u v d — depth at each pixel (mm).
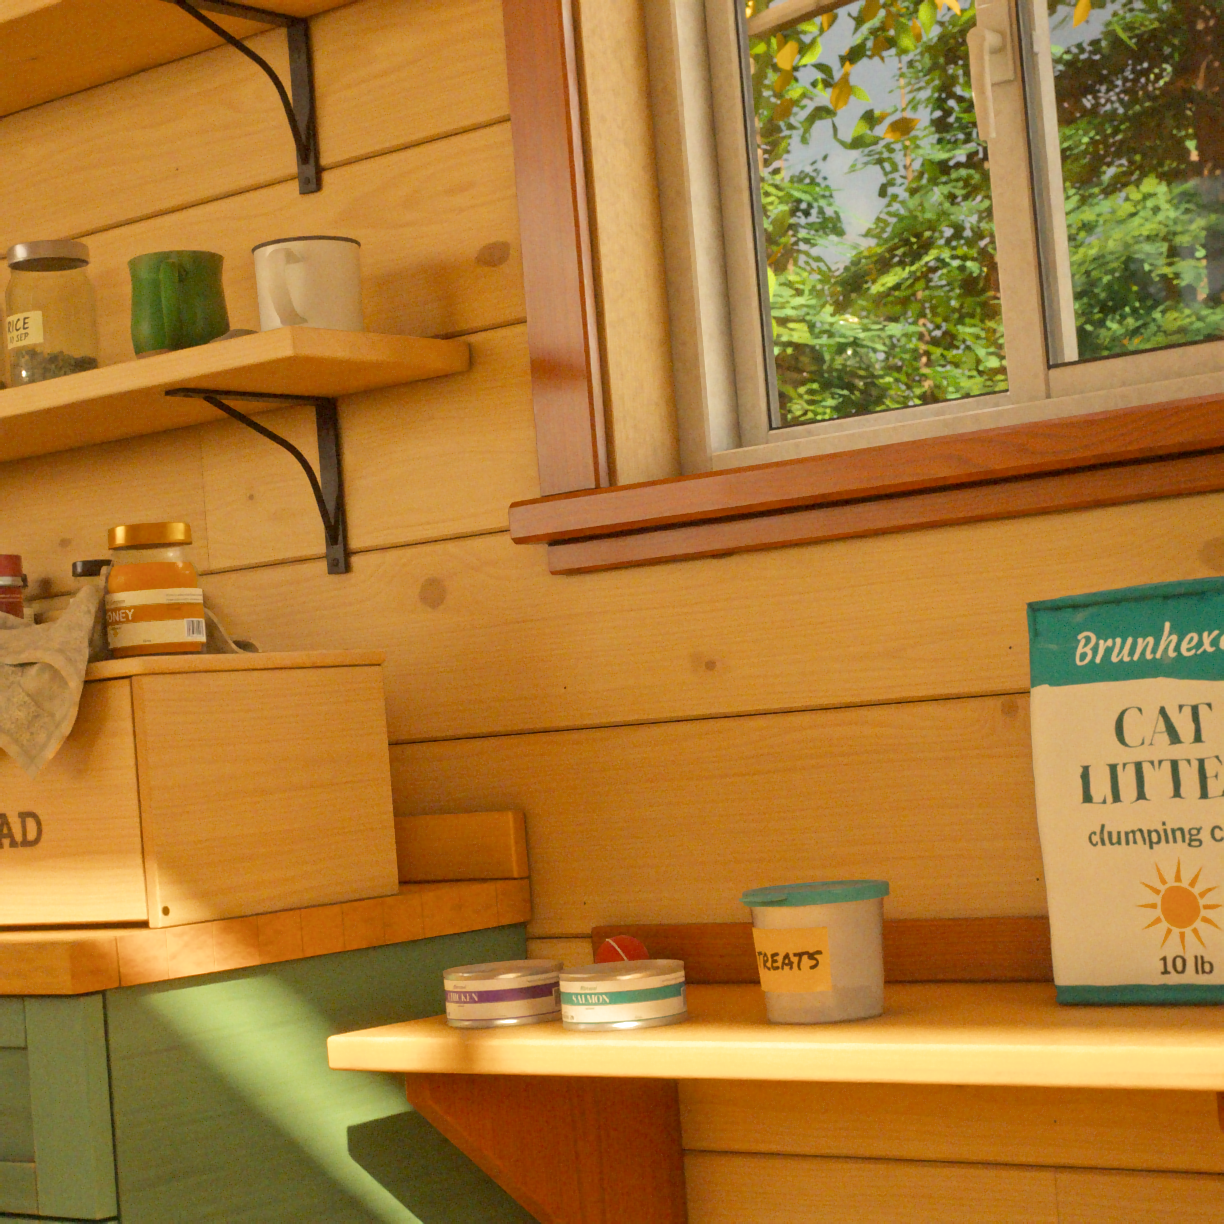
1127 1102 1833
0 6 2250
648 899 2092
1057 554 1862
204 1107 1886
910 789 1939
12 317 2279
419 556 2241
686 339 2167
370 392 2273
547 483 2127
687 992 1982
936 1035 1602
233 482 2380
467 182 2201
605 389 2112
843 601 1974
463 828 2185
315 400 2277
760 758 2023
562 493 2119
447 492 2219
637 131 2166
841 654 1976
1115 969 1676
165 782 1879
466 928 2099
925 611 1930
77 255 2288
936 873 1927
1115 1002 1678
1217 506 1785
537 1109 1945
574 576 2135
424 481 2235
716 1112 2054
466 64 2200
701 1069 1667
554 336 2121
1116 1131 1839
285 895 1962
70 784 1917
